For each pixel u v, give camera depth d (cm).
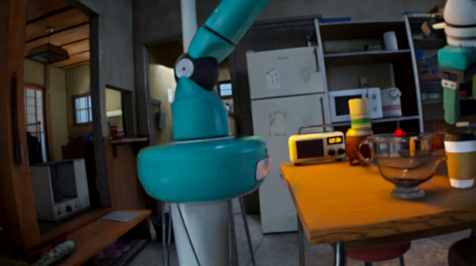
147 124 269.9
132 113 265.8
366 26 202.4
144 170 56.7
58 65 455.9
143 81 270.1
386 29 209.2
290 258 152.3
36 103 408.6
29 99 394.4
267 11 251.7
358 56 201.4
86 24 309.7
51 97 445.6
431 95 202.0
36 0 230.8
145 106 270.0
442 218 32.1
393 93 200.4
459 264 52.3
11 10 115.5
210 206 58.9
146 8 269.3
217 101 63.4
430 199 38.0
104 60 214.3
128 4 261.6
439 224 32.1
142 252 177.2
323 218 38.6
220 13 57.1
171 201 56.3
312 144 92.7
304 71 184.3
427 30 38.0
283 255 157.5
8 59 115.4
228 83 554.6
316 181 65.4
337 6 242.0
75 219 173.1
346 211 40.1
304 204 47.2
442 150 76.8
